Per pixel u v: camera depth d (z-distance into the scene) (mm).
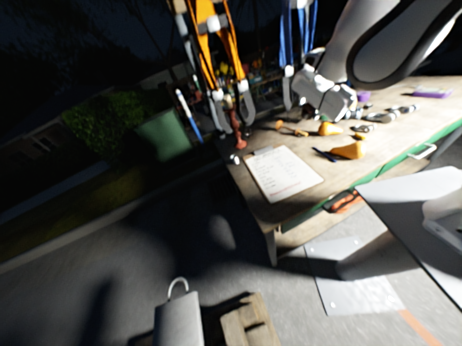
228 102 583
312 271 846
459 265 200
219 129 851
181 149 2041
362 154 408
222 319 615
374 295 650
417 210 287
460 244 213
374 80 175
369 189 371
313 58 294
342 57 241
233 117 636
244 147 732
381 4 164
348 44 221
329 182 417
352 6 185
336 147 479
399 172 916
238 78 657
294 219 432
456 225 219
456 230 215
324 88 330
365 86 193
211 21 451
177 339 375
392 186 352
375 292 657
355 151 416
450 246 221
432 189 307
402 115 544
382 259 416
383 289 653
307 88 372
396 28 132
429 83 689
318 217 895
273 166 551
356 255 570
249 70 6328
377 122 562
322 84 333
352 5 185
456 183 296
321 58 272
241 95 3749
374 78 173
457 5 99
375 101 711
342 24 209
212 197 1702
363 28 192
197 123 4076
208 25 456
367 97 723
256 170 564
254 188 501
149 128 1697
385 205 323
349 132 570
